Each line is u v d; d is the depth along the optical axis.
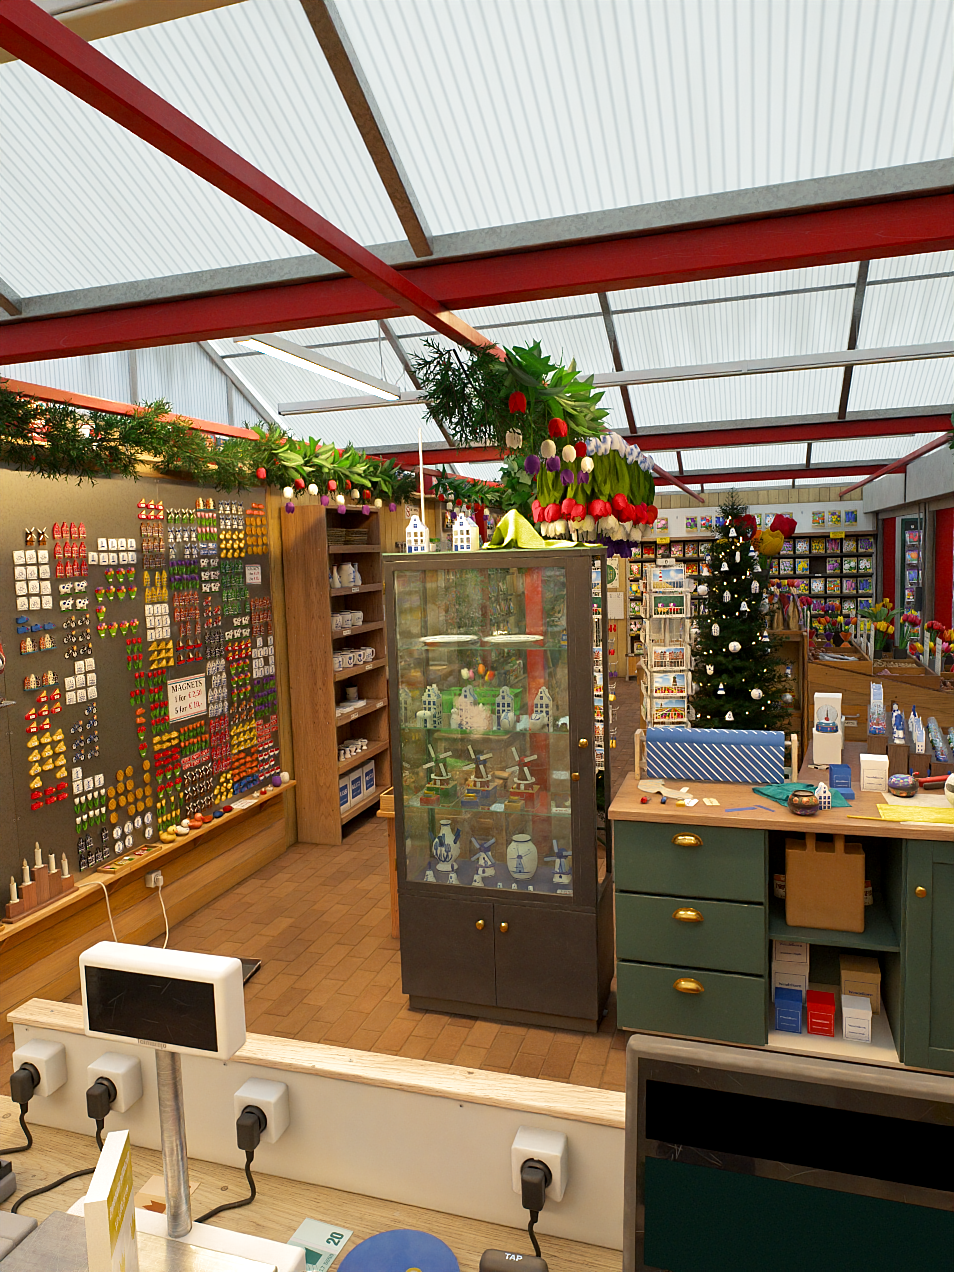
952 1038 2.743
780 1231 0.742
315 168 1.721
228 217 1.864
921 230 1.587
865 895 3.112
